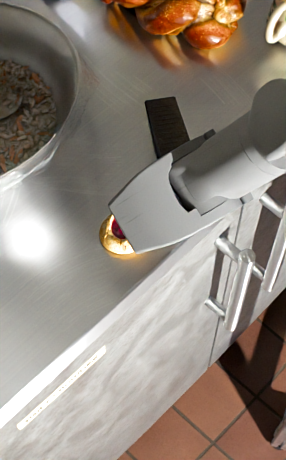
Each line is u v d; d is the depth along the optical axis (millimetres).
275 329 1706
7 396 716
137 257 799
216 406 1609
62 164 865
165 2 927
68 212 830
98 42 971
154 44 968
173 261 821
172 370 1247
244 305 1369
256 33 980
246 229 1014
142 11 964
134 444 1564
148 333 968
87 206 834
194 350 1279
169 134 859
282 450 1551
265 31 912
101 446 1218
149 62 950
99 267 793
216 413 1600
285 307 1736
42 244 808
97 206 833
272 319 1720
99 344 835
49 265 794
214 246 942
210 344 1359
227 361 1666
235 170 625
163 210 688
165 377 1240
